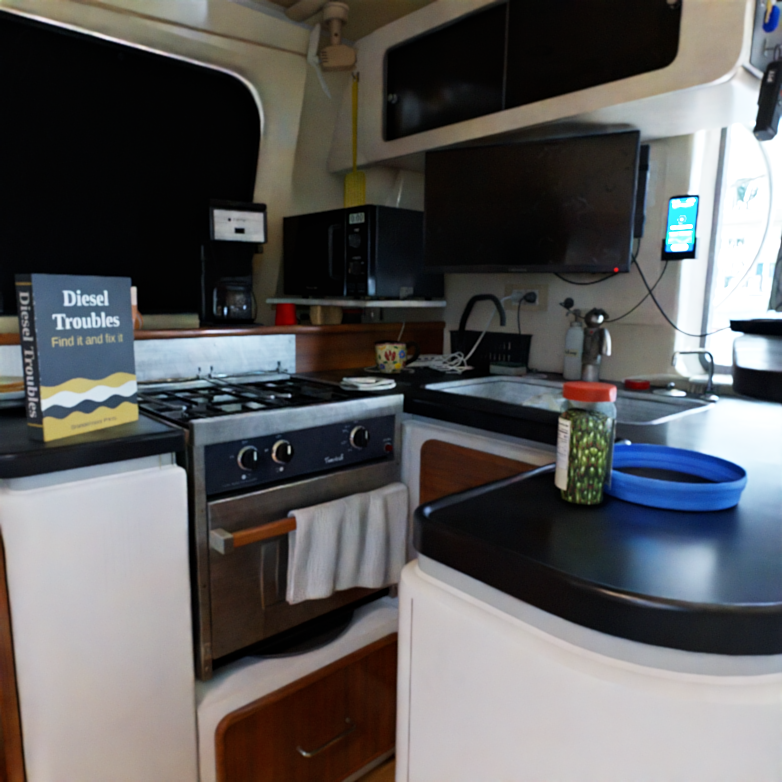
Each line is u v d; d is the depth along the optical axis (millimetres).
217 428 1039
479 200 1612
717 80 1122
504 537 585
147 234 1703
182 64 1582
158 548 988
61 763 929
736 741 448
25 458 847
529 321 1903
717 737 448
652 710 456
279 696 1175
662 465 811
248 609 1134
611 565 528
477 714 561
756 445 970
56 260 1584
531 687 510
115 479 936
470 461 1223
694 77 1149
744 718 445
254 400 1334
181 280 1825
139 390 1398
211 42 1572
